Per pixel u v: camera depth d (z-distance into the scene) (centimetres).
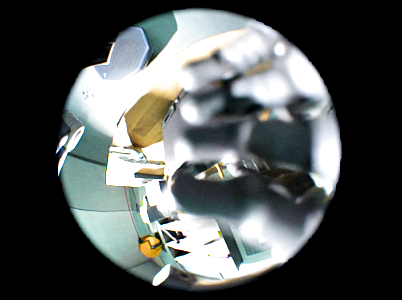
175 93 13.0
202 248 30.5
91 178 68.4
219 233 30.5
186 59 7.8
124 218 94.3
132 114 12.5
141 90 9.6
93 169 80.9
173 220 63.1
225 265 16.1
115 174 28.6
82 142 44.7
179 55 6.9
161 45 27.3
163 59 41.3
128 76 30.1
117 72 21.6
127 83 44.5
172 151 10.6
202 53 7.3
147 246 41.9
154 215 31.3
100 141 73.6
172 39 24.8
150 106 13.2
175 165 9.6
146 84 9.2
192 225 43.7
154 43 22.7
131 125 14.5
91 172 73.3
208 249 28.2
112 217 70.5
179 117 10.5
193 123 7.9
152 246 45.9
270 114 29.5
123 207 110.3
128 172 32.1
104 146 85.8
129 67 24.5
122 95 51.4
